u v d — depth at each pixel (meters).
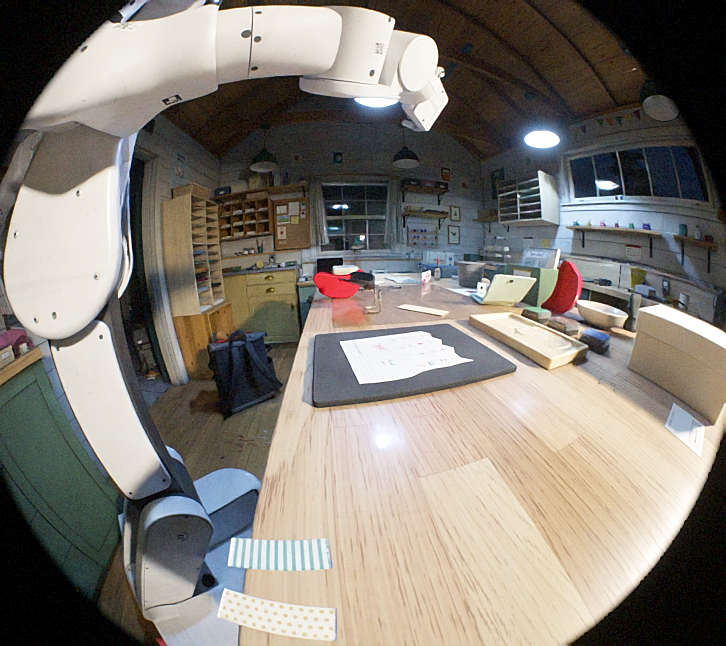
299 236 2.555
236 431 1.196
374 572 0.051
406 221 2.719
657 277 0.542
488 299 0.424
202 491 0.453
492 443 0.111
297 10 0.054
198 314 1.595
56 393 0.371
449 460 0.106
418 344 0.253
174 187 1.411
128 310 4.176
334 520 0.076
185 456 0.919
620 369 0.139
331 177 2.446
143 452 0.184
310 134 2.251
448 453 0.111
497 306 0.444
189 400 1.441
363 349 0.247
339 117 1.768
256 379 1.448
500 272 0.626
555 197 1.448
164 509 0.175
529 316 0.332
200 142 1.633
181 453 0.932
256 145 2.200
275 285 2.256
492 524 0.062
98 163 0.079
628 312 0.231
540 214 1.633
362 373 0.197
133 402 0.185
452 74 1.398
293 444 0.124
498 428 0.122
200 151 1.688
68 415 0.418
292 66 0.103
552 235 1.666
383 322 0.356
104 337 0.150
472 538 0.058
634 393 0.097
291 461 0.111
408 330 0.302
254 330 2.361
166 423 1.141
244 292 2.233
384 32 0.086
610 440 0.073
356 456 0.116
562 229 1.516
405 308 0.428
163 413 1.232
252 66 0.089
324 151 2.346
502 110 1.496
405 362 0.213
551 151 1.316
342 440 0.128
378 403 0.164
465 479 0.091
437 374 0.188
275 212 2.431
